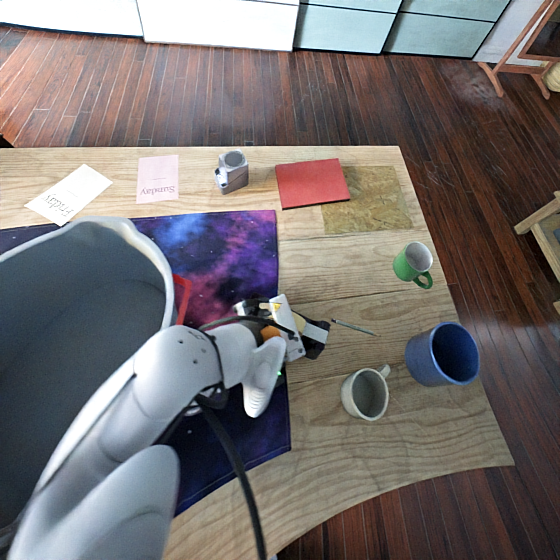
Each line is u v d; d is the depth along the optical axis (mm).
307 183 1047
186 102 2115
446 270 1792
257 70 2430
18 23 2167
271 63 2508
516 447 1420
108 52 2235
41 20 2161
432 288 948
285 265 903
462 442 760
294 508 661
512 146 2503
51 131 1803
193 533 636
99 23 2225
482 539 1287
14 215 846
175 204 941
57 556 264
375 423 738
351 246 974
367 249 978
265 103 2249
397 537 1229
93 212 881
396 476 708
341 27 2553
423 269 923
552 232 1887
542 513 1363
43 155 948
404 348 839
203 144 1953
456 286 1748
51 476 307
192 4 2197
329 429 716
